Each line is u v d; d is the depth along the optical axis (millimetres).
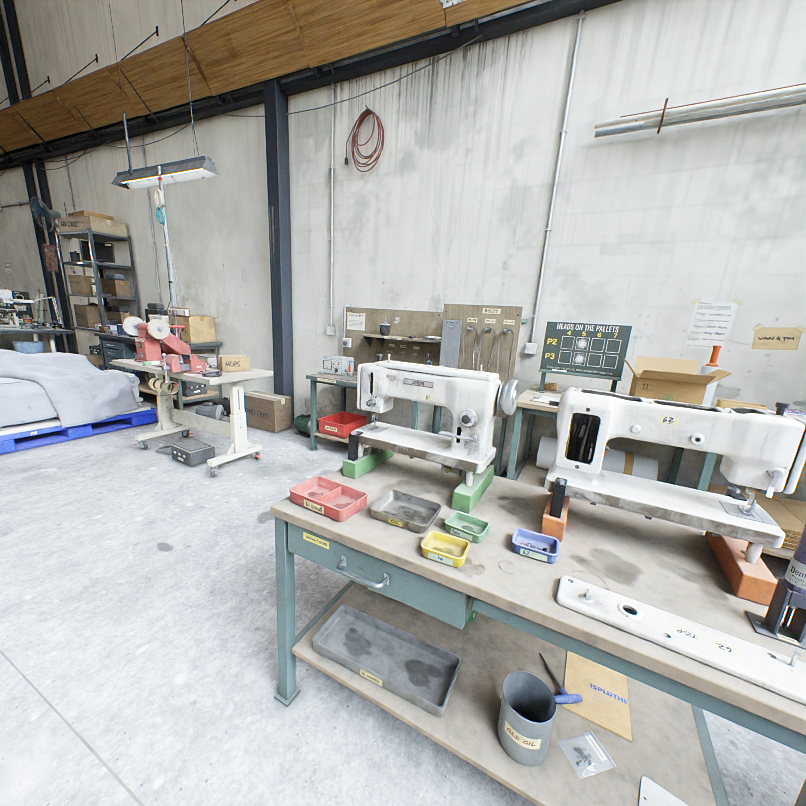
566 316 2698
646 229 2390
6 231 6536
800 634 687
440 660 1159
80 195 5288
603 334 2369
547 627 737
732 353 2312
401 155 3038
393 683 1041
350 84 3126
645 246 2409
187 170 2868
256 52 3174
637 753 951
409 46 2757
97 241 5211
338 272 3539
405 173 3051
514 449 2337
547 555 862
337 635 1225
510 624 774
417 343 3207
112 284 4933
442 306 3120
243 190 3890
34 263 6306
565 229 2597
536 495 1207
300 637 1235
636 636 680
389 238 3227
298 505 1055
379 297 3384
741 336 2278
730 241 2220
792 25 1967
